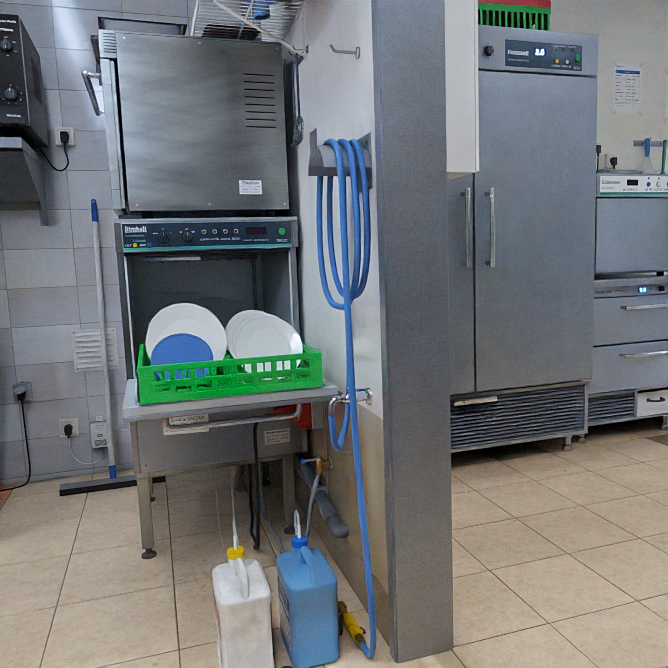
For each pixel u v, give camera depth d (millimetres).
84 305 2860
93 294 2867
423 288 1396
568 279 2804
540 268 2752
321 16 1706
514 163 2654
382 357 1418
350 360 1399
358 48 1430
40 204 2605
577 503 2394
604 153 3645
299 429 2143
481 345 2702
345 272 1386
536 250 2735
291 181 2193
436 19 1336
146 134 1899
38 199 2590
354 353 1641
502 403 2808
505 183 2651
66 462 2911
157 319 1817
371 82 1381
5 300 2757
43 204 2672
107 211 2846
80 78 2752
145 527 2057
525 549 2035
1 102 2187
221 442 2064
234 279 2596
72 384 2881
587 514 2288
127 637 1632
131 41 1858
